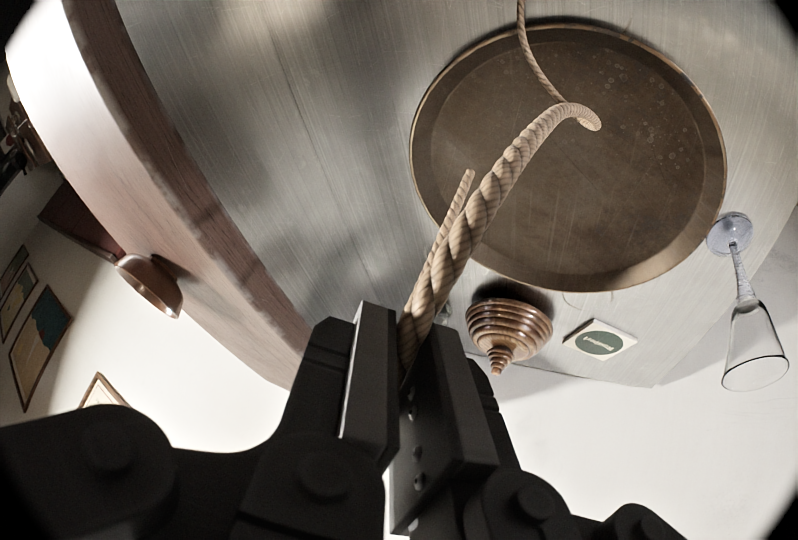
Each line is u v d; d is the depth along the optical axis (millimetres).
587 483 525
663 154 259
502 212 401
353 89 344
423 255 530
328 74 337
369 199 476
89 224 1588
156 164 199
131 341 984
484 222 64
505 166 70
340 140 409
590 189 327
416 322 61
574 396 649
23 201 2217
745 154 210
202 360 884
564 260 420
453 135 345
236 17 265
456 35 261
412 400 58
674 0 154
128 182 223
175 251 298
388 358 51
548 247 414
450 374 53
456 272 62
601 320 486
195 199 238
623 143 272
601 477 524
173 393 823
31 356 1046
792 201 201
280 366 521
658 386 606
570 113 113
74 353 1003
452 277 61
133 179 215
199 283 346
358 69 322
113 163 209
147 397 824
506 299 508
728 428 482
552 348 602
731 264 302
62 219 1896
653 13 173
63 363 977
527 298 515
